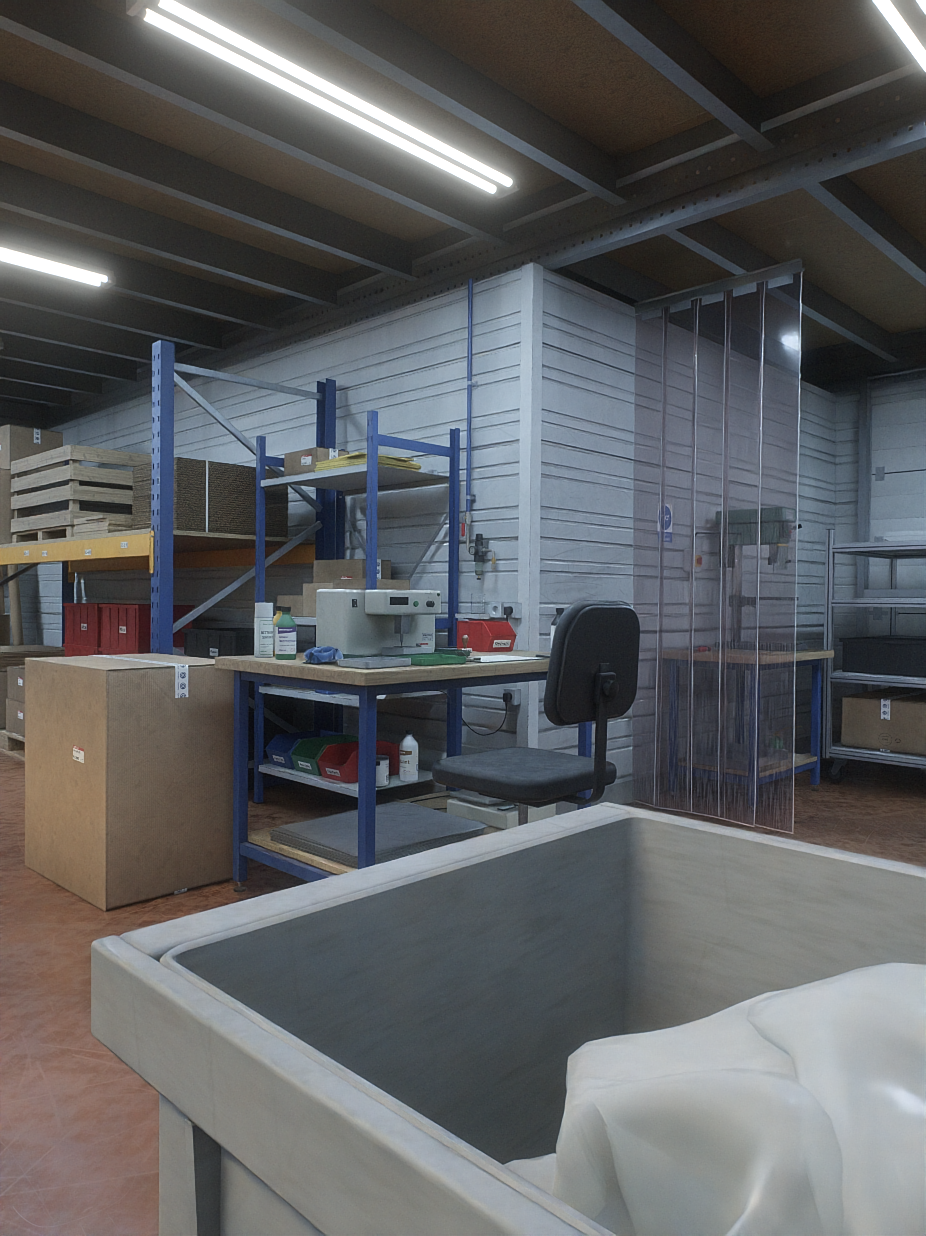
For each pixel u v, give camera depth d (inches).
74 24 108.69
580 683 89.29
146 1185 62.31
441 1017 9.87
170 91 115.37
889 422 245.34
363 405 190.94
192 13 96.53
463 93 121.29
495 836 11.27
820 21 112.03
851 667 202.89
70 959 100.87
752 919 11.32
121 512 215.66
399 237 180.30
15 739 231.16
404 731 181.78
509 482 161.15
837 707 255.09
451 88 119.63
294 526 209.88
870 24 112.51
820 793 192.71
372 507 152.29
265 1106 5.77
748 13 110.64
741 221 171.11
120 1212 59.55
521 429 158.96
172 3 94.85
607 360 173.65
